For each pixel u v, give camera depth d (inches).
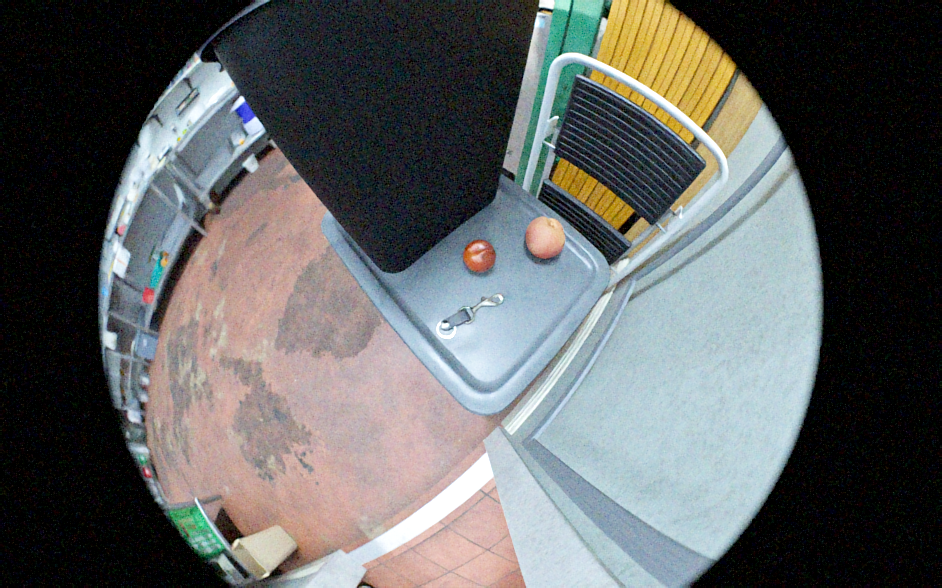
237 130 37.14
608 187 15.62
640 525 2.41
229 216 42.05
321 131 5.06
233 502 17.94
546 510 7.14
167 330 31.12
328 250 35.06
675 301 10.64
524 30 4.95
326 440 25.70
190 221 31.89
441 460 25.19
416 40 3.95
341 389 28.15
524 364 14.56
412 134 7.89
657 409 6.95
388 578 16.88
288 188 41.86
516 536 6.68
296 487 22.50
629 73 8.78
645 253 17.21
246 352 29.64
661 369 8.53
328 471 24.09
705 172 10.17
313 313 31.65
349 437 26.02
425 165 10.07
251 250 36.65
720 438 2.70
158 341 29.70
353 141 6.29
